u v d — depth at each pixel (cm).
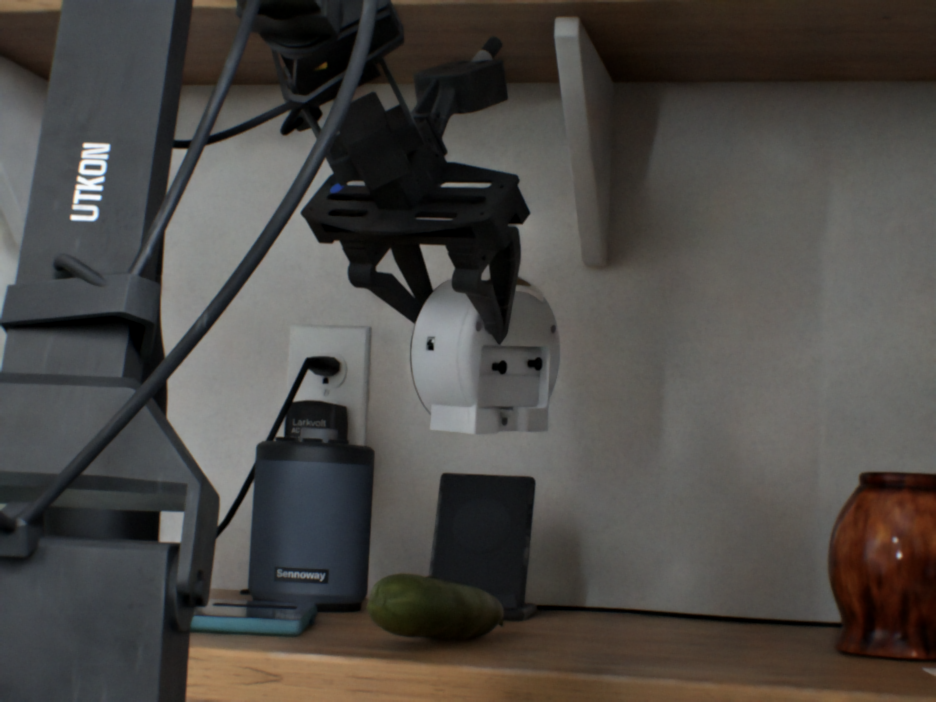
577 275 137.0
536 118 138.9
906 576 100.0
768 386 132.9
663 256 135.7
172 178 145.1
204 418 142.4
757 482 132.4
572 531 135.0
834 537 104.3
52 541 51.3
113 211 55.6
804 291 133.1
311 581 117.8
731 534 132.4
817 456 131.6
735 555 132.2
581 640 104.2
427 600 92.4
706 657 96.2
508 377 110.6
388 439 138.9
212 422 142.2
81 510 100.8
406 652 90.5
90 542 51.2
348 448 119.6
